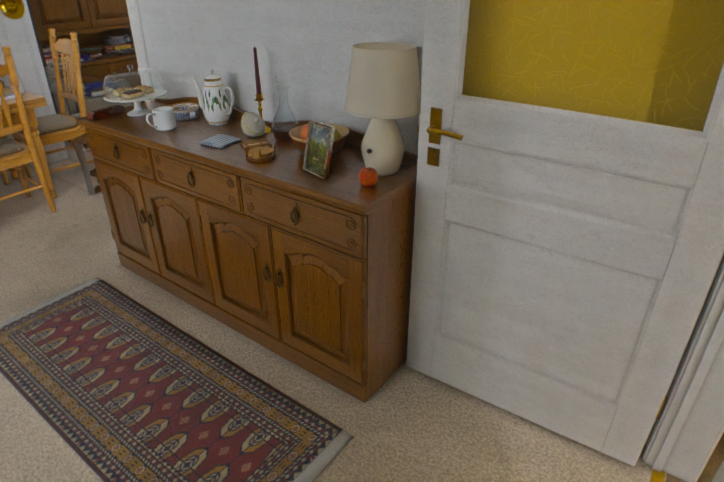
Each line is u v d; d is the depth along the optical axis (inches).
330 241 66.65
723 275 52.12
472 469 66.47
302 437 70.93
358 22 71.03
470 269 68.55
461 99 59.24
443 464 67.21
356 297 68.00
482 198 62.89
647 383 60.04
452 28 56.18
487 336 71.57
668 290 54.20
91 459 67.16
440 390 79.19
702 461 61.52
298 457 67.97
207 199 80.35
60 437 70.57
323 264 69.91
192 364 83.98
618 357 61.17
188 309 97.95
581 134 52.94
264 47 83.74
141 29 101.89
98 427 72.03
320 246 68.53
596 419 66.41
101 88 186.55
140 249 103.50
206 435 71.10
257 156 72.86
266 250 76.14
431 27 57.53
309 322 76.97
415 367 82.51
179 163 81.15
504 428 72.45
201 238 86.28
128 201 97.71
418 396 78.10
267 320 84.32
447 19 56.08
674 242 51.87
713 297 53.60
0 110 118.83
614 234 55.22
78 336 90.12
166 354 86.12
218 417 74.03
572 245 58.58
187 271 94.26
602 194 54.40
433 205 67.52
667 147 48.68
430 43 58.41
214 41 90.48
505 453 68.64
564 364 66.06
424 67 60.09
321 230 66.86
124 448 68.89
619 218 54.61
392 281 72.52
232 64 90.04
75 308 97.62
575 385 66.71
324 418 73.98
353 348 72.89
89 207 139.80
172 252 94.89
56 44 150.81
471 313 71.54
